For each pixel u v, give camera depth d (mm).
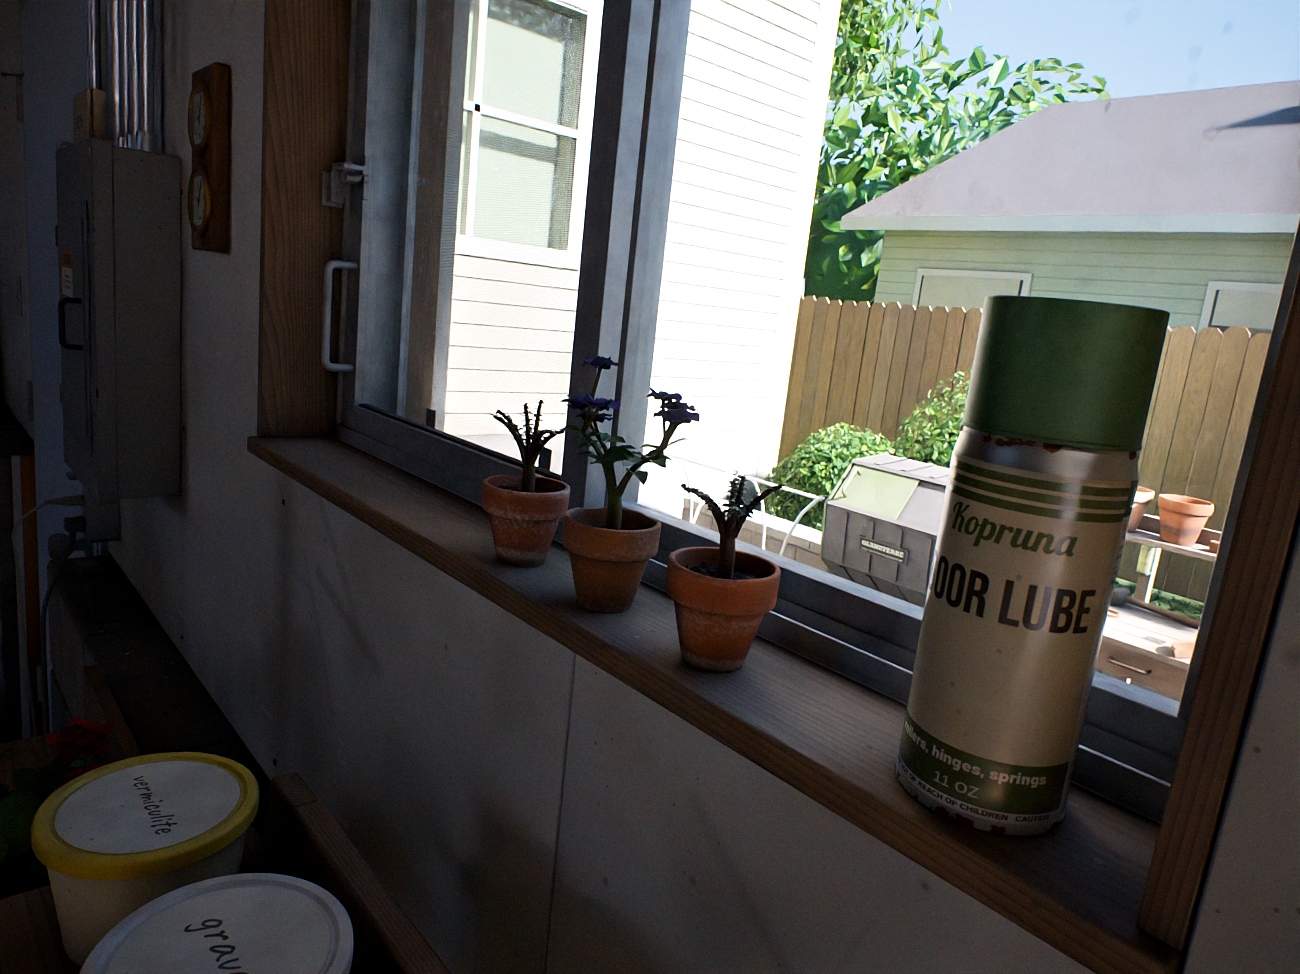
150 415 1152
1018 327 307
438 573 639
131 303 1110
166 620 1311
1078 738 334
